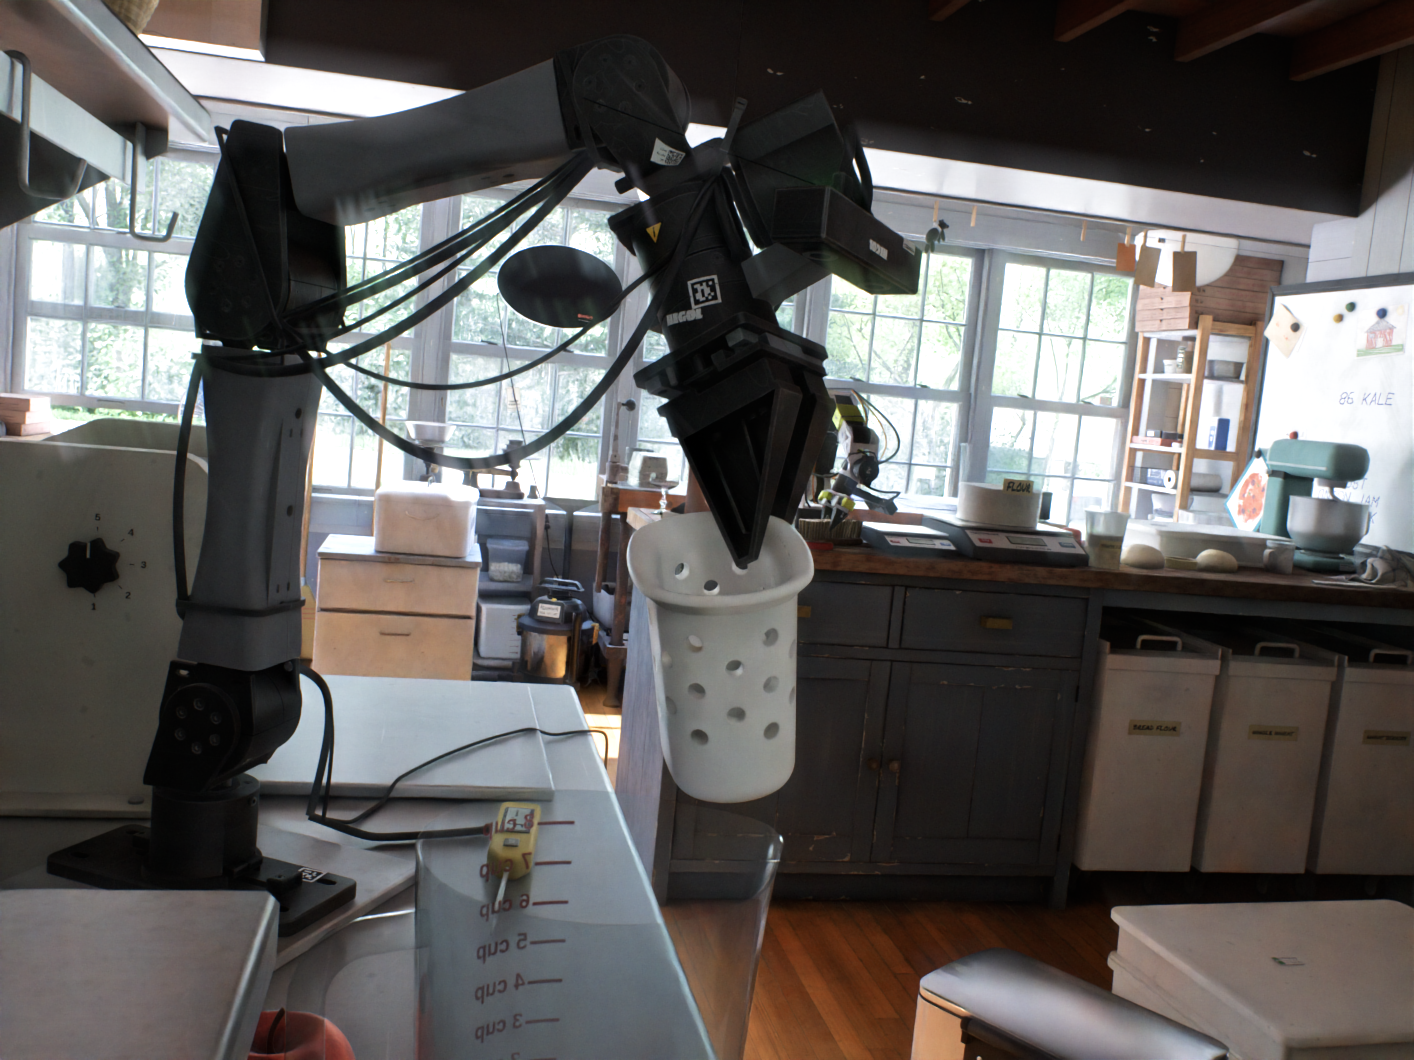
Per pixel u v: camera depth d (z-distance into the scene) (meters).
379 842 0.917
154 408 5.169
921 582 3.077
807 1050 2.431
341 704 1.232
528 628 4.897
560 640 4.886
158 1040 0.224
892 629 3.077
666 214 0.670
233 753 0.751
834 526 3.103
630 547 0.628
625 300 5.482
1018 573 3.094
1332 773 3.370
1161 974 2.142
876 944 2.943
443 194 0.734
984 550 3.091
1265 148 3.942
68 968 0.246
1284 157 3.959
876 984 2.738
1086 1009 1.789
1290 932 2.243
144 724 0.942
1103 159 3.837
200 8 3.173
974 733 3.160
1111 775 3.233
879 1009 2.625
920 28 3.674
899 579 3.065
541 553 5.169
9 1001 0.232
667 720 0.608
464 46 3.423
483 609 5.184
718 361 0.631
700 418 0.647
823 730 3.076
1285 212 4.082
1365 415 3.933
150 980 0.244
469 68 3.432
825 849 3.109
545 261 5.377
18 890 0.278
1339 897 3.553
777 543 0.638
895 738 3.112
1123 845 3.265
